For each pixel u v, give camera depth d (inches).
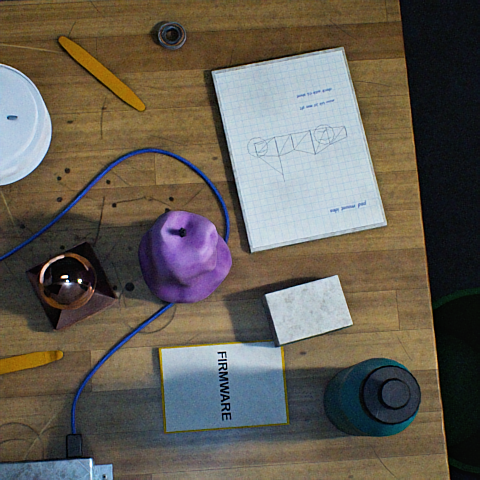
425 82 74.32
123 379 40.77
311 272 41.82
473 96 74.21
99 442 40.27
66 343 40.99
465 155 73.33
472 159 73.28
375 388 33.14
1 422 40.32
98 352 40.95
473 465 55.25
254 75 43.05
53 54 43.34
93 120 42.82
